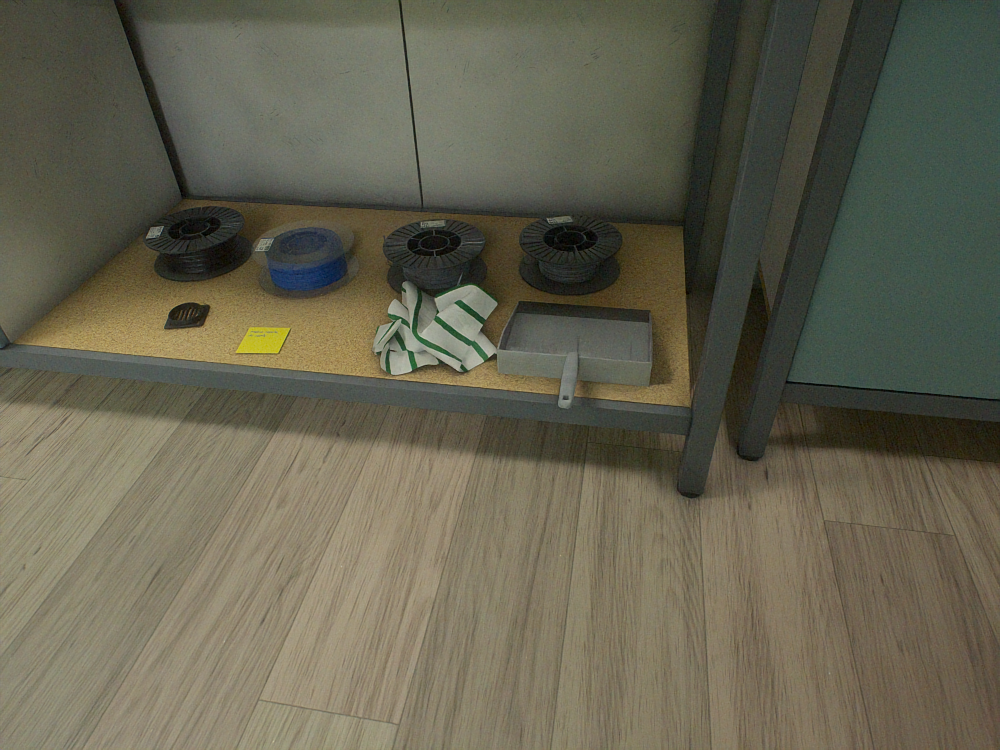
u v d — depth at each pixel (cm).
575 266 131.6
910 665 91.4
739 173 81.2
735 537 107.9
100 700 91.2
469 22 136.4
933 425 125.4
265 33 144.9
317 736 86.8
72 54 132.4
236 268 142.8
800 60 70.6
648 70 136.2
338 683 91.9
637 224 152.0
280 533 111.3
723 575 102.8
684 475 111.3
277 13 141.9
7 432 131.8
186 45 149.6
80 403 137.6
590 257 128.7
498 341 120.7
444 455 123.5
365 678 92.4
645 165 148.3
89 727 88.5
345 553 107.9
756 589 100.8
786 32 69.3
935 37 76.6
